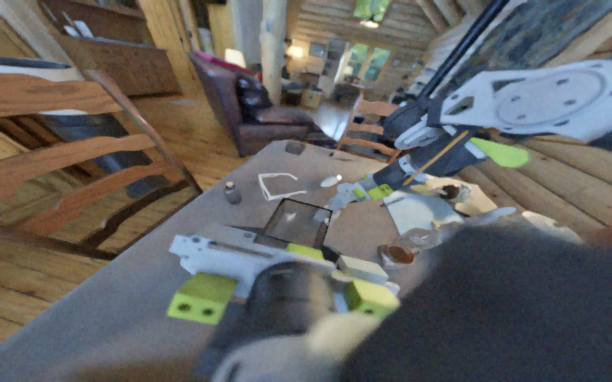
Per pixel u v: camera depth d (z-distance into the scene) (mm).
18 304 672
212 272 108
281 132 1651
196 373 62
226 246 116
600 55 1075
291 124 1670
